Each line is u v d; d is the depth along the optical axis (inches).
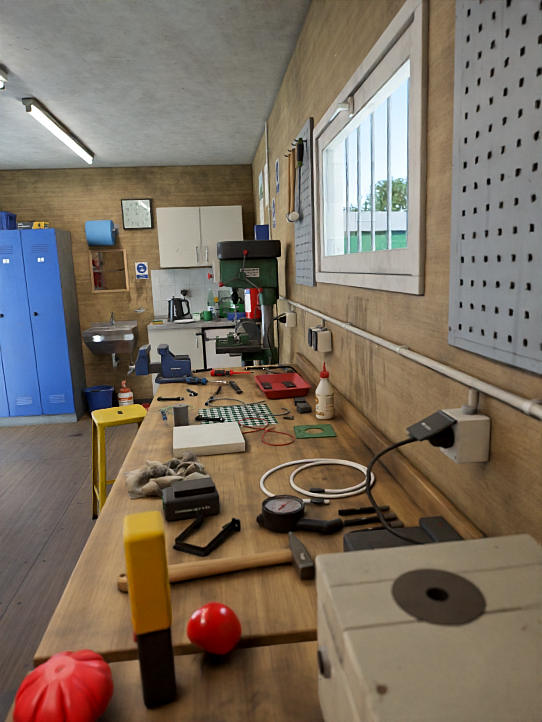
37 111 119.06
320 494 44.73
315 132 77.39
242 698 24.04
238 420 68.13
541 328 25.78
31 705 21.59
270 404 75.65
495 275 29.76
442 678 15.04
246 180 199.85
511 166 27.49
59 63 95.84
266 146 140.06
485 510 33.78
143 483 47.83
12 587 90.60
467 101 31.68
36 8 75.37
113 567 35.24
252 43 90.82
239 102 123.49
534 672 15.09
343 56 61.36
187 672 25.73
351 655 16.20
